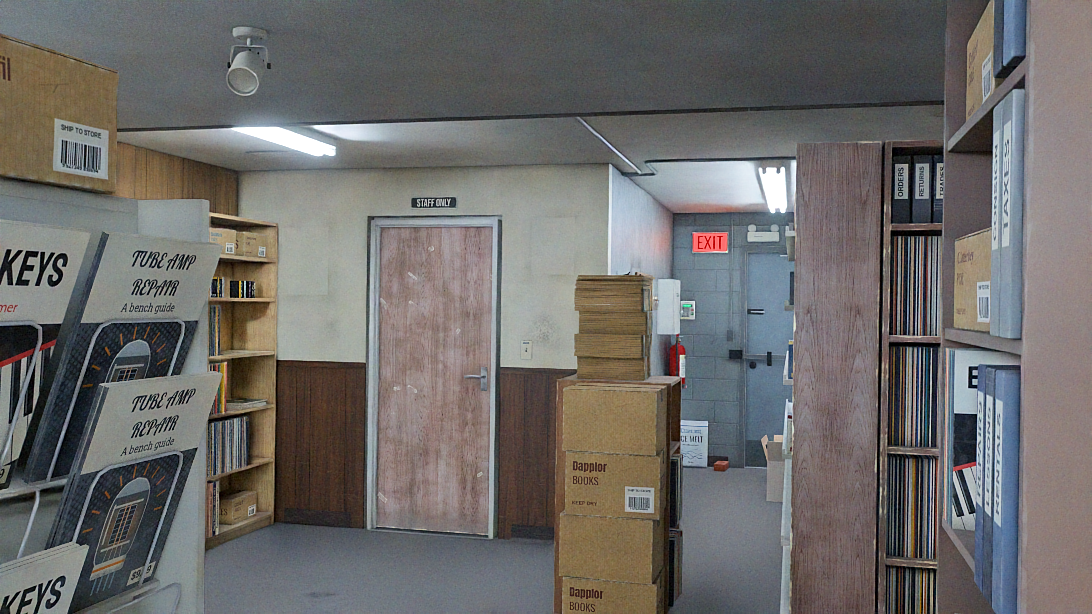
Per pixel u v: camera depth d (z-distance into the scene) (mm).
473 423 6315
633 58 2742
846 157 3115
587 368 4778
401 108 3502
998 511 1199
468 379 6323
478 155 5803
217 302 6435
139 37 2597
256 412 6561
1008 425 1177
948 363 1736
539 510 6150
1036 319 1149
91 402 1182
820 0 2199
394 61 2817
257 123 3844
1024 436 1152
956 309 1731
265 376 6545
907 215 3121
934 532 3091
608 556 4327
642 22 2391
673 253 9239
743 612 4804
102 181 1257
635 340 4685
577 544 4367
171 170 5956
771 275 9046
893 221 3132
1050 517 1145
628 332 4727
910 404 3103
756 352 9078
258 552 5807
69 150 1205
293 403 6571
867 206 3099
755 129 4816
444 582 5242
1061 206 1142
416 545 6028
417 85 3125
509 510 6198
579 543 4365
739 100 3281
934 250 3092
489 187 6234
